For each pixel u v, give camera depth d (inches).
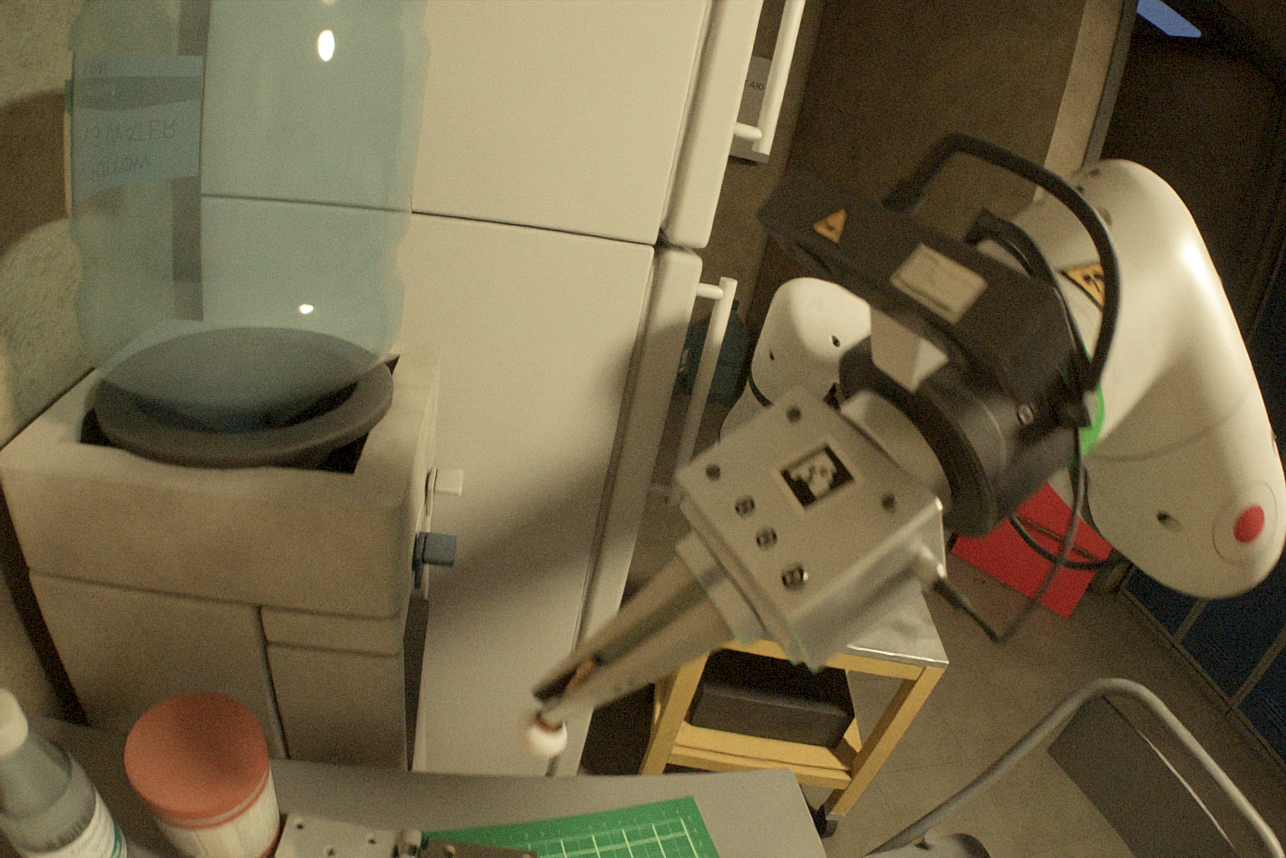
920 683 40.47
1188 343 8.95
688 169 28.46
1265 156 60.98
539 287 30.05
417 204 27.37
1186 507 9.87
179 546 16.11
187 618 17.30
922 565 9.09
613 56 25.58
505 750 45.56
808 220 8.91
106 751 16.43
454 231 28.21
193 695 15.21
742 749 46.38
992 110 63.76
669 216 29.79
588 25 24.80
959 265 6.98
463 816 18.36
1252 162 78.84
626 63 25.79
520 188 27.76
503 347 31.17
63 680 19.84
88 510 15.13
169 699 14.85
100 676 17.98
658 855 18.25
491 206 27.94
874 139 88.49
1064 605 83.23
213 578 16.76
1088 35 50.23
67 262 18.84
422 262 28.63
